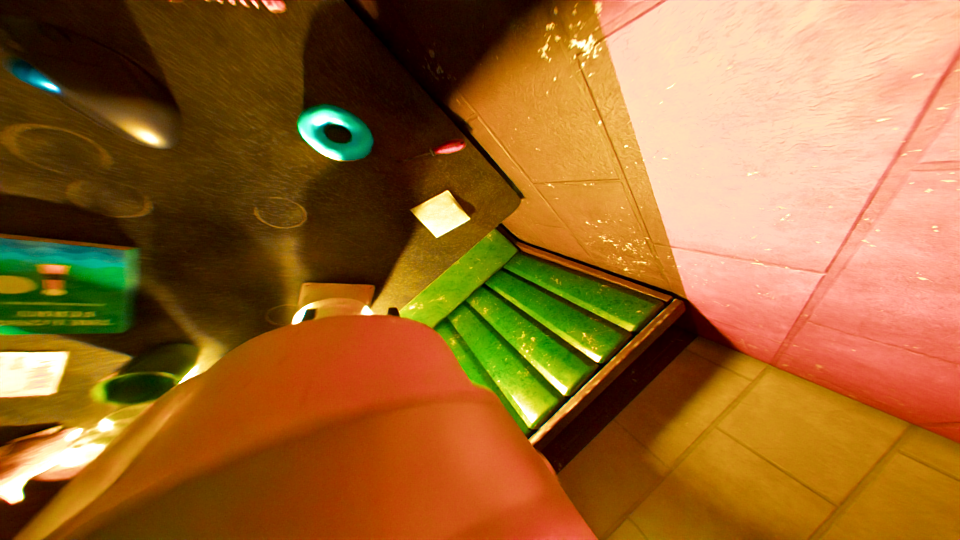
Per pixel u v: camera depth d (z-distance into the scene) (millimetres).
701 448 625
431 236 513
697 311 611
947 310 234
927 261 206
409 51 347
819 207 217
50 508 128
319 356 57
